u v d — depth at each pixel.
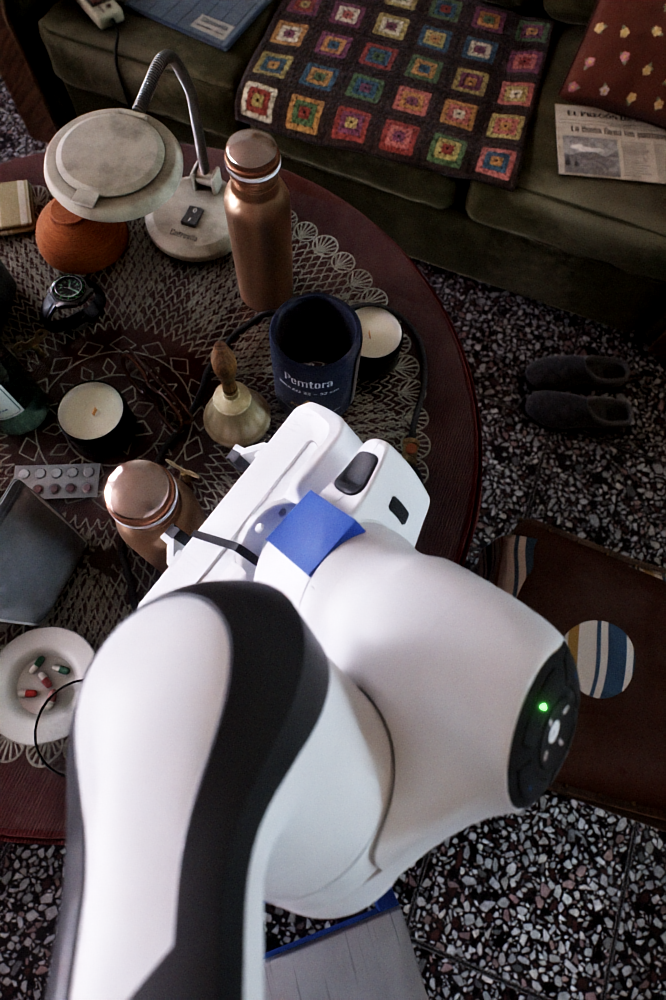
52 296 0.737
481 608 0.274
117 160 0.596
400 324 0.754
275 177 0.636
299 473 0.404
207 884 0.172
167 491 0.490
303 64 1.398
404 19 1.462
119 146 0.602
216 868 0.174
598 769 0.910
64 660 0.654
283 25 1.446
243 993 0.164
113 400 0.713
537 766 0.253
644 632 0.976
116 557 0.697
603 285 1.507
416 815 0.254
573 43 1.463
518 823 1.296
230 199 0.657
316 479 0.406
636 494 1.556
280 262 0.733
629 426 1.619
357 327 0.654
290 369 0.645
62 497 0.718
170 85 1.419
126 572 0.685
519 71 1.423
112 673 0.215
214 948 0.164
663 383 1.667
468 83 1.400
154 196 0.594
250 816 0.186
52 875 1.233
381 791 0.255
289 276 0.777
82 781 0.205
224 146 1.568
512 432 1.600
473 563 1.479
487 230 1.495
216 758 0.190
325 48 1.419
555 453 1.585
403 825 0.254
